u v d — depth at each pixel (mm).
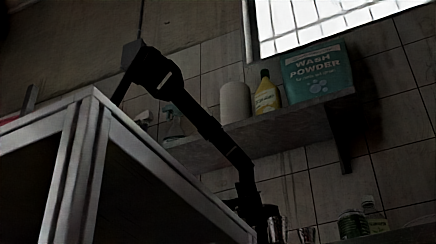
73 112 603
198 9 2412
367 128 1602
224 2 2348
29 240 927
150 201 813
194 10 2422
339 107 1517
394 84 1658
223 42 2184
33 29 3088
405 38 1746
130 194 795
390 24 1813
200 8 2409
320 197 1544
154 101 2168
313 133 1622
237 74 2028
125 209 834
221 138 1127
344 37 1878
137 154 656
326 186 1556
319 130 1609
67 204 513
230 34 2194
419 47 1697
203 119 1155
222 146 1126
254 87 1943
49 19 3067
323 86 1622
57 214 521
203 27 2311
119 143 627
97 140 588
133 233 906
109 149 630
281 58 1823
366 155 1555
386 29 1808
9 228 887
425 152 1473
